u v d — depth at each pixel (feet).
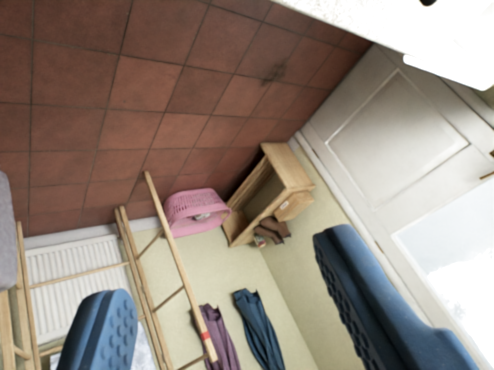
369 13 1.220
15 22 3.312
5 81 3.775
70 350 0.234
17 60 3.637
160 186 7.384
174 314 7.283
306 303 8.360
